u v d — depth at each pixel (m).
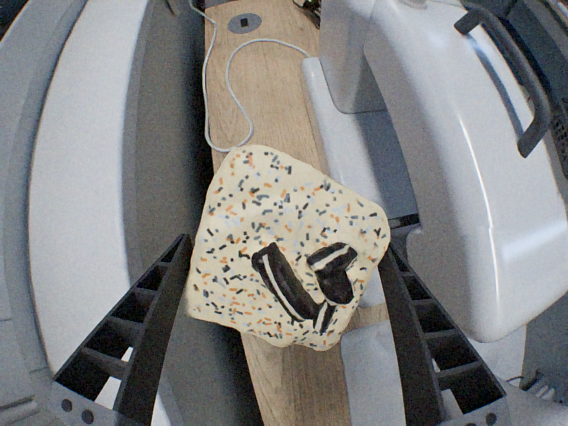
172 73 0.386
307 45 0.441
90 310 0.166
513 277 0.101
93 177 0.182
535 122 0.088
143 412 0.059
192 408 0.241
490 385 0.052
